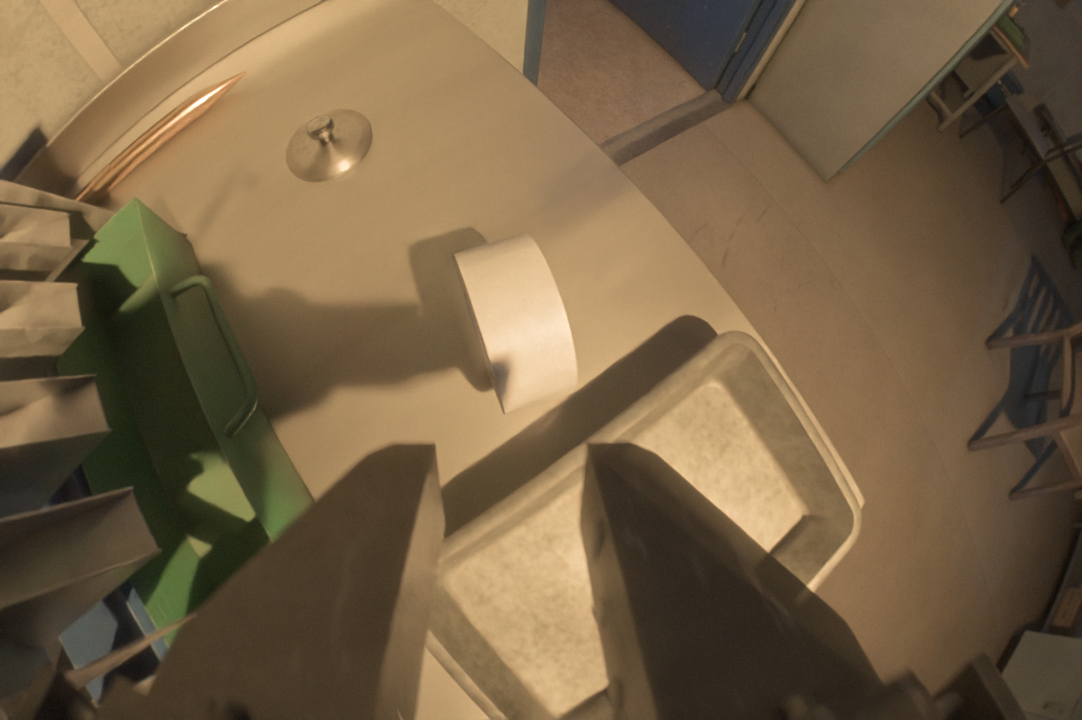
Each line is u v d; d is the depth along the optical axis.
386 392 0.248
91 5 0.164
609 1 1.474
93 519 0.110
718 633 0.051
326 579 0.060
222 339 0.236
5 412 0.096
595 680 0.212
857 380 1.137
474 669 0.189
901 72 0.792
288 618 0.052
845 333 1.171
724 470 0.246
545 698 0.208
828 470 0.216
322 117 0.262
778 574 0.060
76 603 0.094
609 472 0.089
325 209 0.273
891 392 1.135
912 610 0.959
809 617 0.051
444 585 0.220
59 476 0.118
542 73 1.332
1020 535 1.023
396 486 0.083
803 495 0.239
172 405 0.235
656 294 0.271
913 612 0.957
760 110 1.357
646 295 0.271
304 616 0.053
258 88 0.300
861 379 1.138
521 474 0.242
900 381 1.147
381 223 0.273
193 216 0.268
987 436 1.123
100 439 0.129
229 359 0.231
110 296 0.233
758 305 1.170
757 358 0.229
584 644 0.218
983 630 0.919
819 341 1.158
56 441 0.105
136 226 0.213
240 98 0.297
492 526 0.201
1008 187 1.523
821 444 0.219
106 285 0.223
